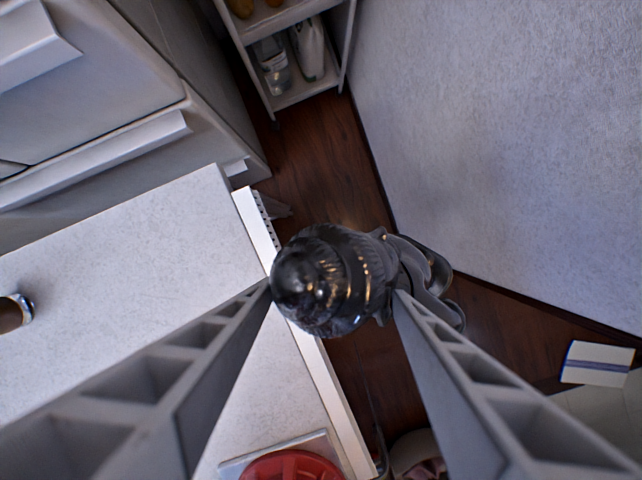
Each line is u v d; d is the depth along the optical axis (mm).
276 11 583
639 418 1212
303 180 1074
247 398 362
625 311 284
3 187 414
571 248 319
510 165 364
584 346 1153
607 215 266
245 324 66
